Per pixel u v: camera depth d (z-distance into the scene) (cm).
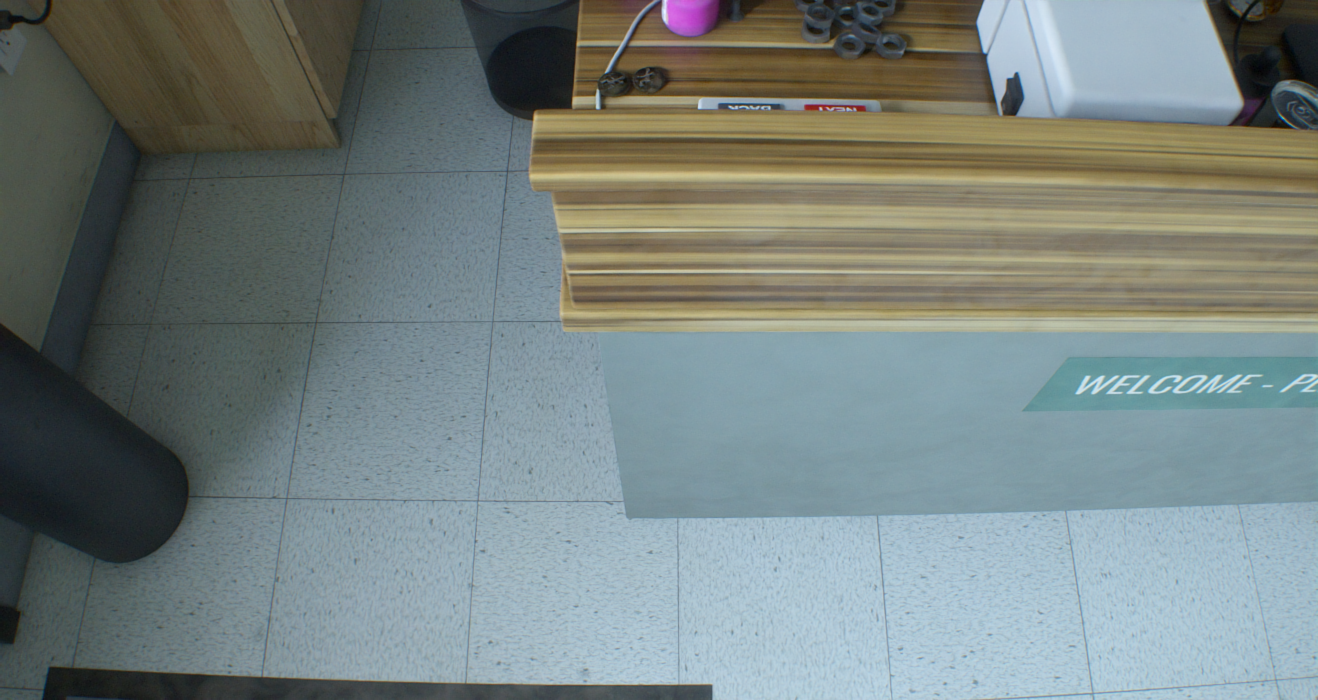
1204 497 126.8
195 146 165.1
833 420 96.6
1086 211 56.8
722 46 79.2
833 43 79.7
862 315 68.5
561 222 57.6
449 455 142.8
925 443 103.4
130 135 161.3
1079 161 54.0
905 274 63.8
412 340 151.0
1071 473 114.7
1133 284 65.2
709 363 83.7
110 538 124.6
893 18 81.2
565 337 151.8
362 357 149.5
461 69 175.9
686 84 77.3
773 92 77.1
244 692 126.1
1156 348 82.0
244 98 154.0
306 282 155.3
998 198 55.6
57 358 141.7
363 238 159.2
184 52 143.2
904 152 53.8
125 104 153.6
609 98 76.4
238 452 142.0
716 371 85.3
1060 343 80.9
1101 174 53.6
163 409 144.7
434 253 158.1
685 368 84.6
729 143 53.8
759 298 66.7
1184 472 115.8
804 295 66.4
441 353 150.1
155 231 159.2
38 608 130.3
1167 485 120.8
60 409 106.6
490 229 160.4
